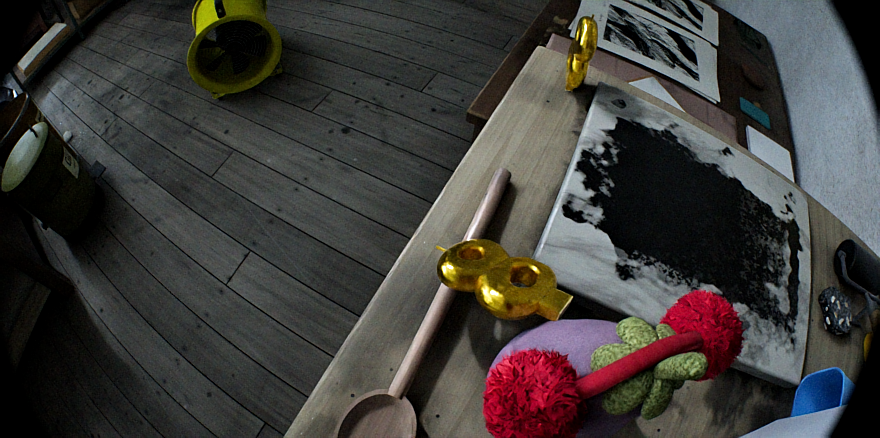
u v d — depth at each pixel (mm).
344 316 1121
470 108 677
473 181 321
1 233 714
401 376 235
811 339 249
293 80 1571
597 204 290
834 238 303
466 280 233
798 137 702
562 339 168
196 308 1104
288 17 1815
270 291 1146
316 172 1350
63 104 1597
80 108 1562
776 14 914
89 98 1596
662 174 306
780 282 258
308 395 1005
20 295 882
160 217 1252
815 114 627
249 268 1178
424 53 1655
